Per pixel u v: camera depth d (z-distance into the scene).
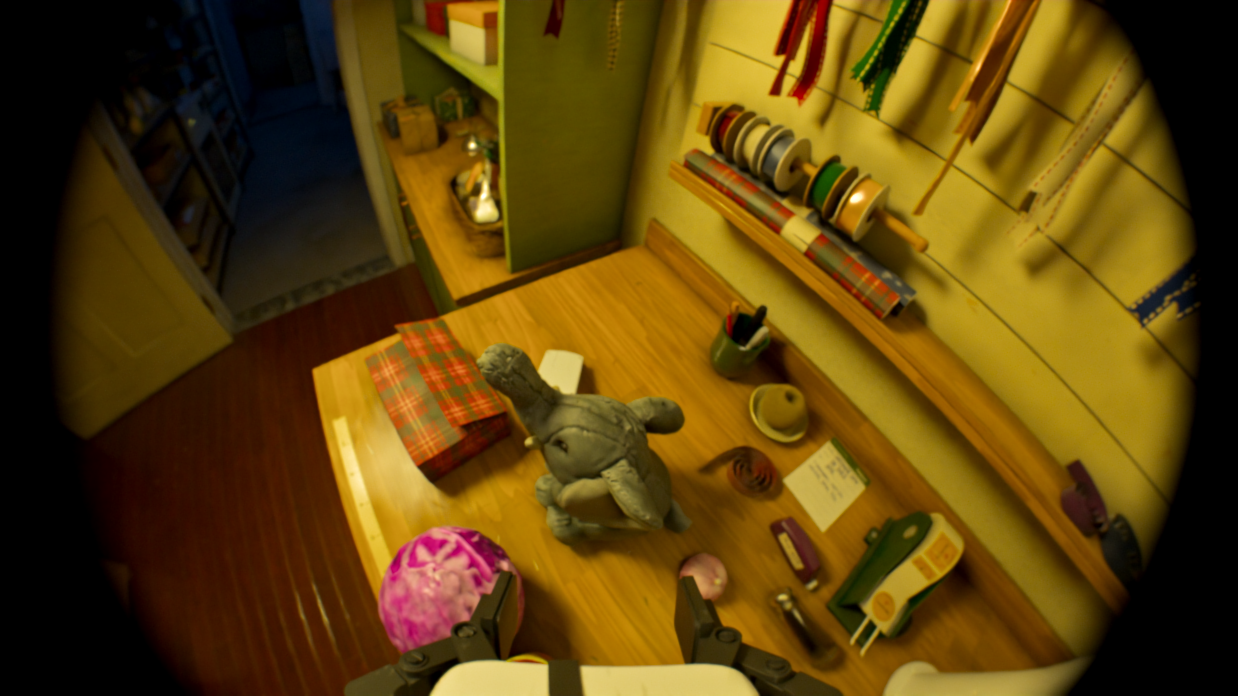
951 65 0.287
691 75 0.608
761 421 0.613
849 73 0.385
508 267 0.841
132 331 0.972
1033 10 0.168
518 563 0.425
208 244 1.587
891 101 0.360
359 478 0.450
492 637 0.117
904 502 0.525
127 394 1.017
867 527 0.505
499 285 0.829
